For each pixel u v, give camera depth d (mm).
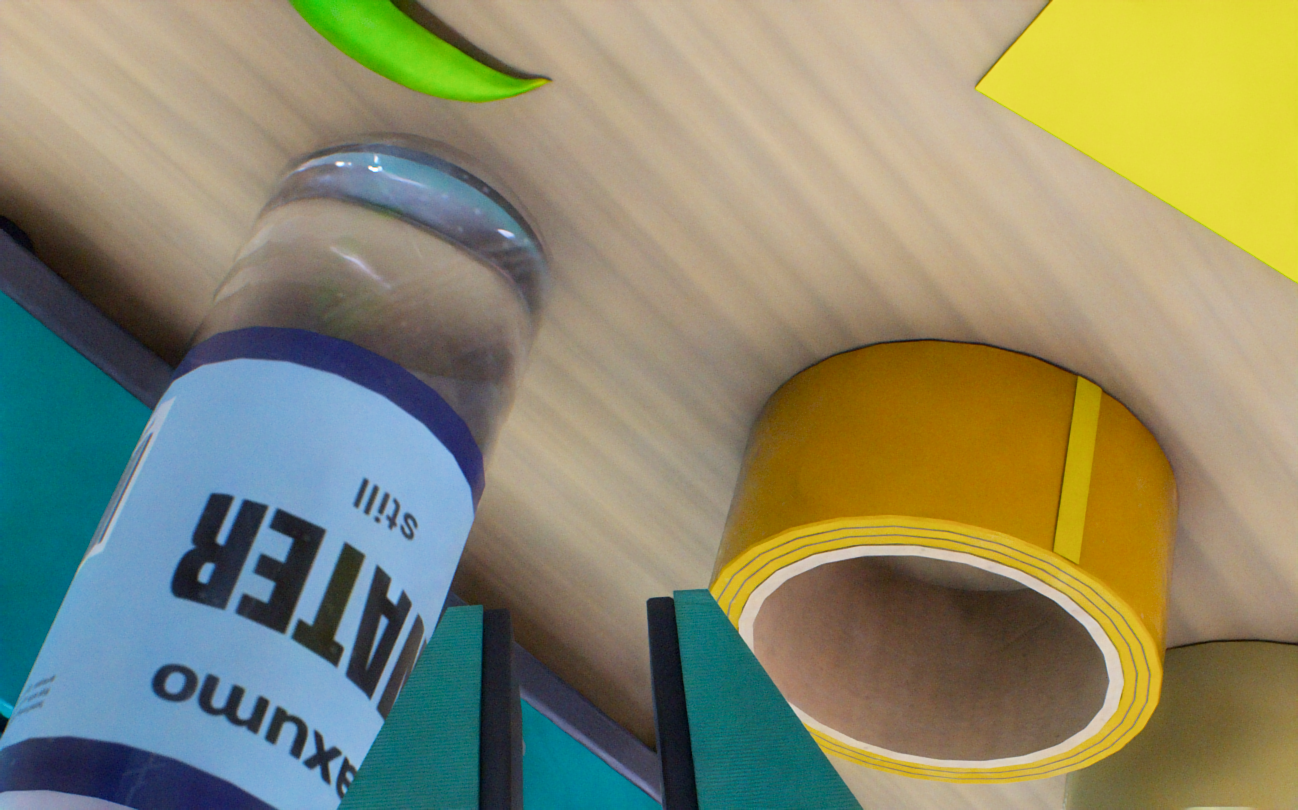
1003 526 368
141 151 385
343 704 311
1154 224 355
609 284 397
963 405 382
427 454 336
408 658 330
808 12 328
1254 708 448
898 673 450
